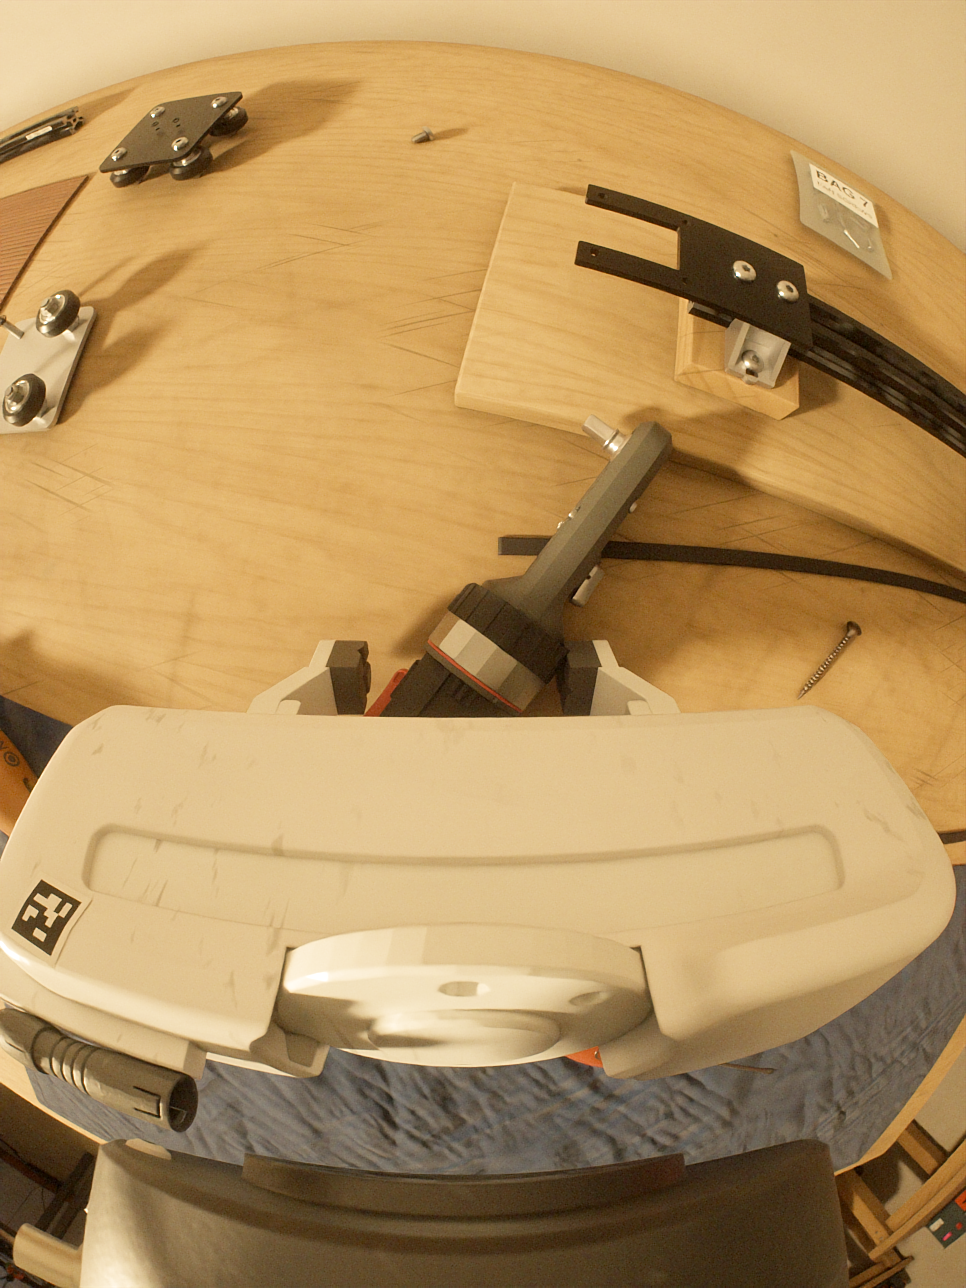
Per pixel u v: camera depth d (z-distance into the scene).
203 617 0.174
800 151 0.189
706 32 0.138
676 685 0.179
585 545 0.144
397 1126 0.171
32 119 0.173
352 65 0.181
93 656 0.172
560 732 0.108
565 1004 0.060
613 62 0.189
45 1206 0.723
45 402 0.166
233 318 0.176
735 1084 0.177
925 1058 0.181
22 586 0.171
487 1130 0.172
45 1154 0.949
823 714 0.108
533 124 0.183
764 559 0.180
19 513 0.172
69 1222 0.514
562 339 0.168
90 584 0.173
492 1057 0.070
